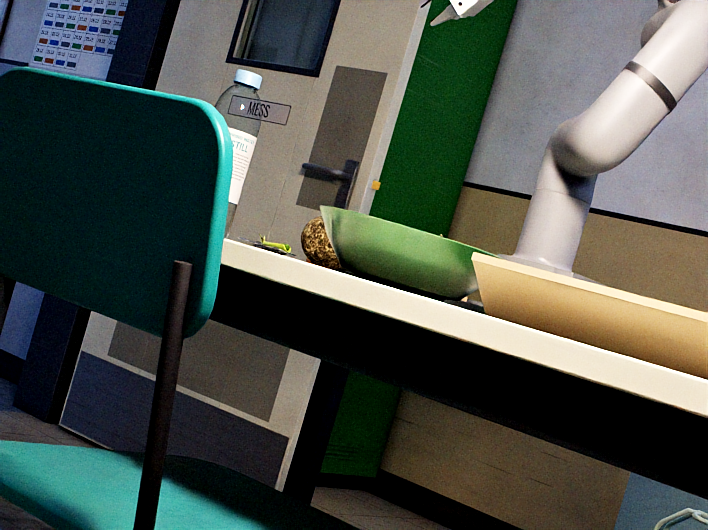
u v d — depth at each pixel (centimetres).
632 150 148.3
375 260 134.4
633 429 94.7
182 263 99.6
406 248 132.0
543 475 398.2
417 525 405.7
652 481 305.5
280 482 330.2
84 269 109.8
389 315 108.7
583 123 147.2
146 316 104.2
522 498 401.7
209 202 99.0
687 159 384.3
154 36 389.7
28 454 130.0
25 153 115.7
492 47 430.3
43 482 119.5
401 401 439.6
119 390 373.5
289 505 144.0
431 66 408.0
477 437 416.6
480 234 429.6
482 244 428.4
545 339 98.1
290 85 350.1
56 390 393.0
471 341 102.7
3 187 118.1
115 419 372.6
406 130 406.3
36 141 114.5
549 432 99.3
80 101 110.1
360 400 422.3
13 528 262.7
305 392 329.3
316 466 209.2
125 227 106.0
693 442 91.5
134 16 398.0
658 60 146.5
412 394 437.0
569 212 155.8
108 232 107.5
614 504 380.7
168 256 102.3
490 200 429.3
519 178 423.3
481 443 415.2
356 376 417.5
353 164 330.6
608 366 94.2
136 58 393.7
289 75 351.0
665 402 90.8
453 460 421.3
